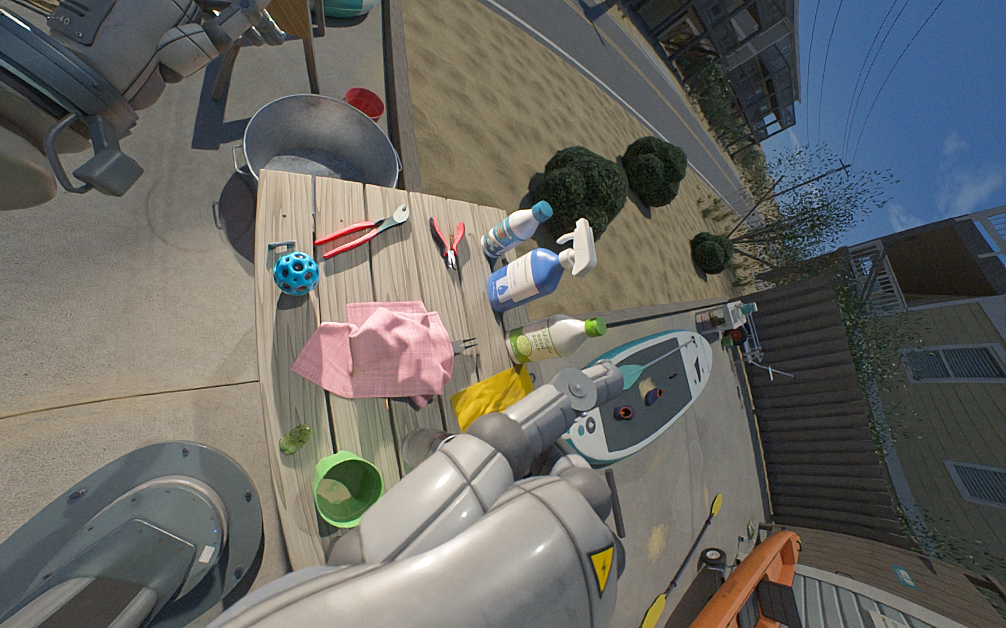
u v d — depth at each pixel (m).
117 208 0.753
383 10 1.818
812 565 2.946
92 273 0.684
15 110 0.129
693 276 4.458
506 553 0.055
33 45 0.125
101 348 0.664
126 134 0.164
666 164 3.377
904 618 2.029
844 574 2.723
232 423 0.855
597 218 2.002
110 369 0.667
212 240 0.944
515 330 0.644
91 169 0.123
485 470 0.071
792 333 4.559
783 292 4.646
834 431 3.992
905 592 2.453
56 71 0.128
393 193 0.589
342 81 1.467
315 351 0.427
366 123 1.210
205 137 0.981
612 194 1.959
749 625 1.944
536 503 0.065
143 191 0.811
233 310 0.945
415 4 2.066
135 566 0.526
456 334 0.594
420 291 0.586
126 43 0.142
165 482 0.631
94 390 0.635
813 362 4.287
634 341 2.433
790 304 4.564
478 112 2.146
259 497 0.833
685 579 2.266
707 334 4.171
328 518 0.314
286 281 0.382
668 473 2.475
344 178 1.343
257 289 0.397
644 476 2.224
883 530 3.464
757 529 3.948
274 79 1.219
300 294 0.408
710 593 2.514
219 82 0.961
